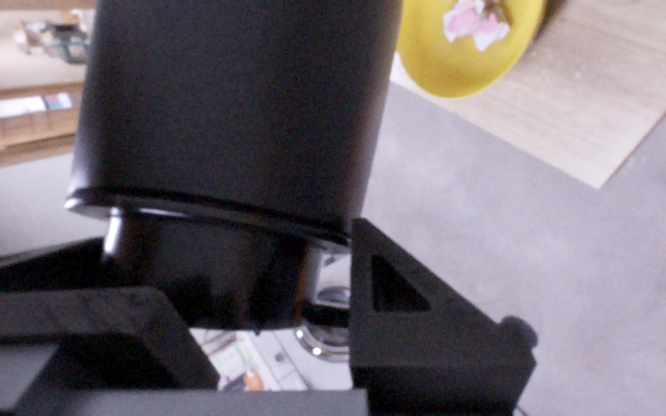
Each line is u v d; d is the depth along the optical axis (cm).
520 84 40.1
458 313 6.4
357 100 9.3
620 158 34.9
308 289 10.0
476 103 45.3
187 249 8.0
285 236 8.7
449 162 153.0
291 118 7.9
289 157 7.9
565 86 36.6
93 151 7.7
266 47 7.7
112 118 7.6
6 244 237.0
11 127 326.9
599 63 33.7
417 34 44.8
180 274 7.9
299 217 8.1
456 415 6.8
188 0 7.5
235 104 7.4
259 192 7.6
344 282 214.2
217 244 8.1
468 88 40.7
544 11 32.6
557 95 37.5
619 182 105.1
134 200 7.1
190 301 7.8
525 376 5.8
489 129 45.1
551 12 35.3
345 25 8.8
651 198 100.2
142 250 8.1
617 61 32.5
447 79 43.9
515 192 133.1
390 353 6.0
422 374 5.9
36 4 174.9
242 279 8.3
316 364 173.1
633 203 104.1
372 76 9.9
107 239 9.0
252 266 8.4
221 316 8.0
